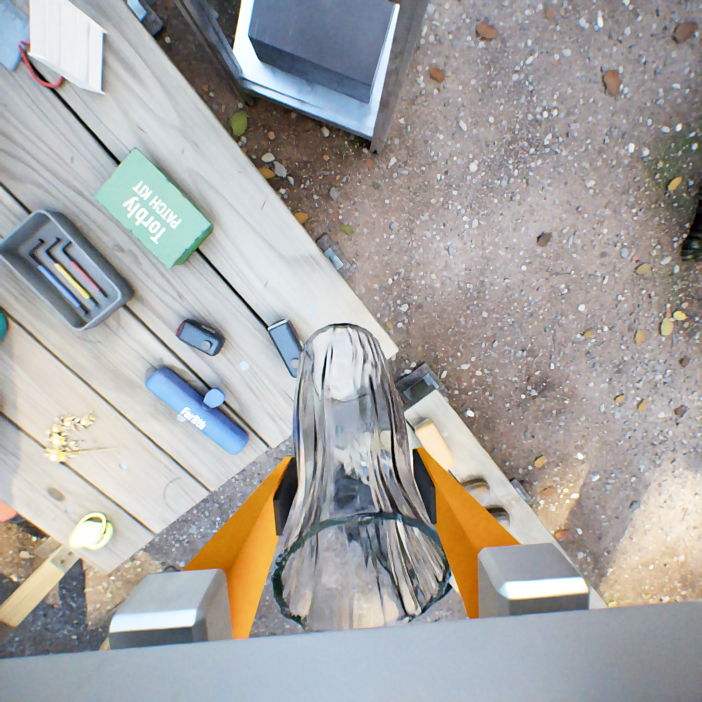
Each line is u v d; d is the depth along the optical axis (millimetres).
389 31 890
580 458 1478
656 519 1604
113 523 534
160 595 59
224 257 432
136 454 503
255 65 895
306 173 1109
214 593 60
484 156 1123
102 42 364
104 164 396
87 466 504
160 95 380
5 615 1172
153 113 384
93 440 493
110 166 397
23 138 384
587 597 56
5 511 1213
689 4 1033
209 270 435
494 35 1028
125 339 454
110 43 364
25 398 470
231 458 513
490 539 74
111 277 408
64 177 397
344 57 818
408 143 1099
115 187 377
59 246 415
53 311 439
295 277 443
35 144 386
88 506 523
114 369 465
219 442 467
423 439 845
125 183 377
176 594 59
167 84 377
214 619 59
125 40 364
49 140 386
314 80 900
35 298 433
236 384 481
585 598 56
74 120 382
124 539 544
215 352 437
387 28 810
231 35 996
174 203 385
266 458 1394
